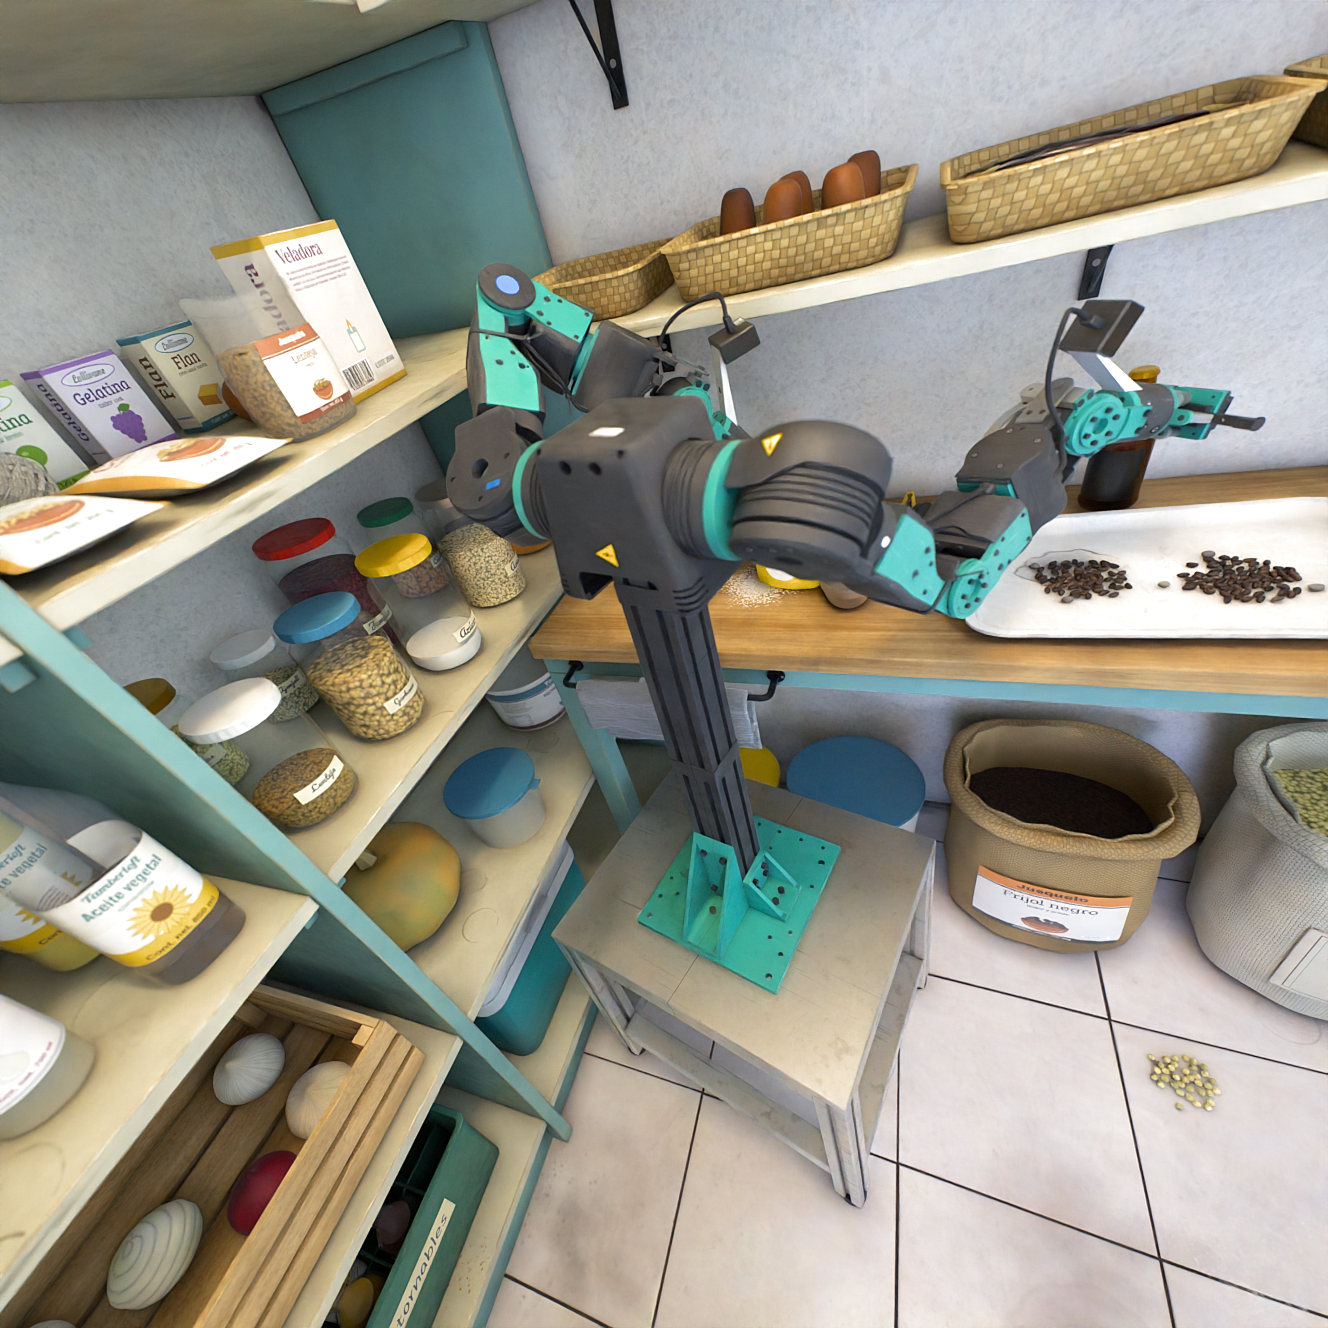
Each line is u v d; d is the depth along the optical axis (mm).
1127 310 591
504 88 891
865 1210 1051
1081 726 1187
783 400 1034
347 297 782
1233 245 782
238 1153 836
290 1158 784
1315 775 1103
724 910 883
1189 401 677
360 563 829
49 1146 528
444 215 992
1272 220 761
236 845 616
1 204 724
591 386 723
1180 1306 926
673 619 609
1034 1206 1020
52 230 762
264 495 593
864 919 919
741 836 876
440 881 960
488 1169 1066
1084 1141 1064
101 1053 579
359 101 934
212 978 610
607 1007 1125
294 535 902
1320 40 674
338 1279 736
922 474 1047
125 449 754
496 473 601
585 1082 1263
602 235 963
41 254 753
